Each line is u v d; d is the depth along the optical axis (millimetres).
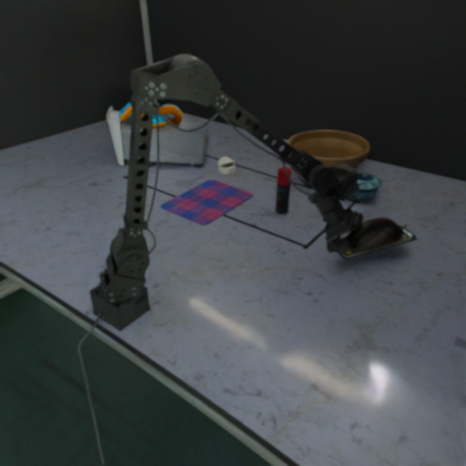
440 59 1511
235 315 1035
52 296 1116
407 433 798
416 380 890
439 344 968
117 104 2241
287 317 1030
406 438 790
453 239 1307
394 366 916
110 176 1676
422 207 1465
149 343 965
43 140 1975
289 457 757
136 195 928
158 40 2223
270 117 1999
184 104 2293
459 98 1523
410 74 1580
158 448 1617
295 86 1861
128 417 1719
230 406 835
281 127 1985
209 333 988
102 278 986
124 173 1699
